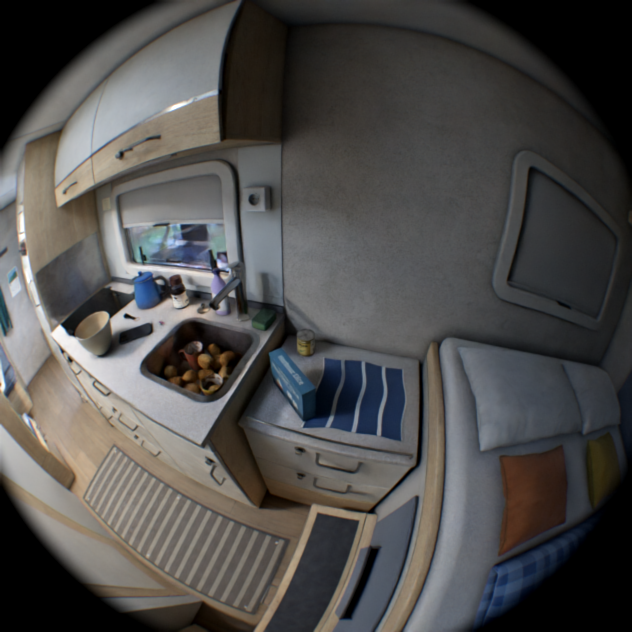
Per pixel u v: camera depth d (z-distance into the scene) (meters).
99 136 0.405
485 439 0.451
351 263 0.829
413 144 0.563
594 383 0.429
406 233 0.721
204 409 0.630
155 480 1.102
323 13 0.256
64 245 0.828
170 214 0.913
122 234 1.035
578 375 0.515
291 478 0.905
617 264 0.344
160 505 0.969
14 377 0.853
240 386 0.731
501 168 0.498
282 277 0.927
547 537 0.143
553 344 0.714
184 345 0.952
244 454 0.834
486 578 0.148
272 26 0.302
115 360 0.738
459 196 0.603
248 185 0.762
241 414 0.772
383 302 0.873
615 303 0.435
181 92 0.328
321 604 0.446
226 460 0.695
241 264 0.847
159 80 0.297
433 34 0.253
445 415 0.628
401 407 0.770
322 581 0.567
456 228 0.660
